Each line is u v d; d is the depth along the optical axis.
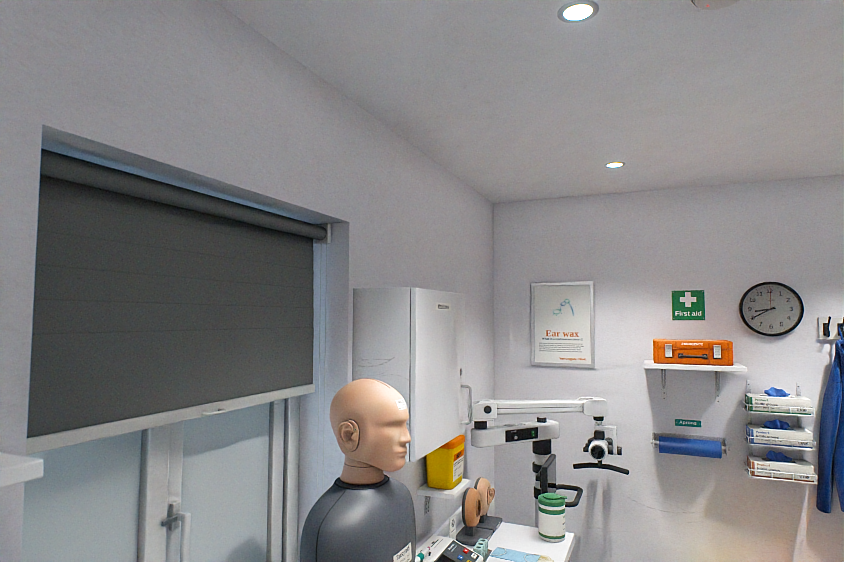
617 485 2.793
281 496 1.595
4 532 0.753
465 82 1.537
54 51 0.831
